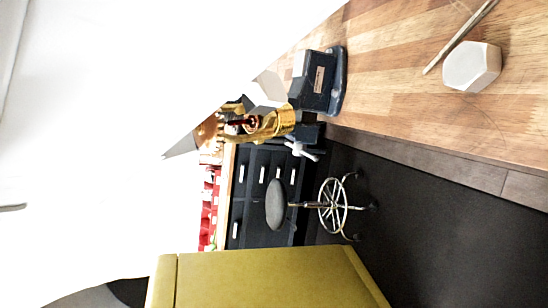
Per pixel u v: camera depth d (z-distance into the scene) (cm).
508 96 31.2
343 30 66.6
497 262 106.5
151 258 274.6
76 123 7.7
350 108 61.2
